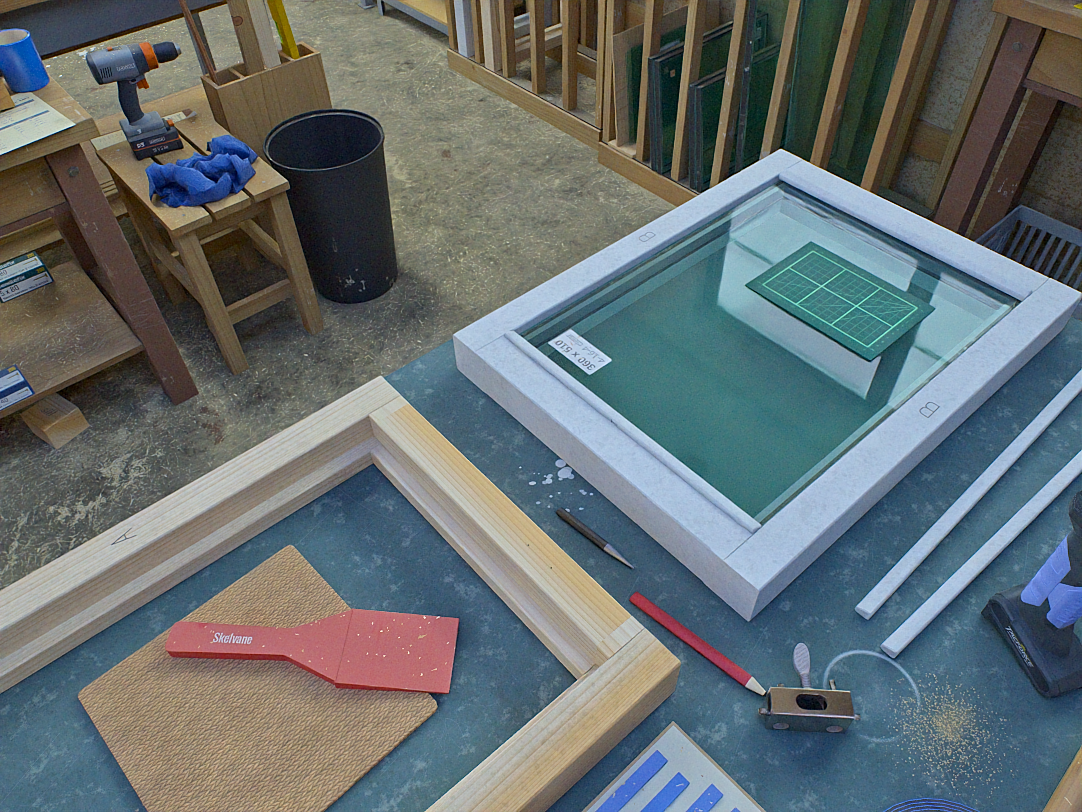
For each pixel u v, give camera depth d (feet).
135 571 2.557
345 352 7.468
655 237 3.528
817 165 7.301
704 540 2.497
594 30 11.007
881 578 2.610
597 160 9.563
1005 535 2.666
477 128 10.107
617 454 2.729
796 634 2.487
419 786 2.213
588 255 8.360
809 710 2.217
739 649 2.458
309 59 7.415
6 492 6.470
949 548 2.679
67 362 6.402
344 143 7.613
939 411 2.829
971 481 2.859
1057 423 3.029
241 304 7.109
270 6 7.121
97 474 6.573
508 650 2.471
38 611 2.393
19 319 6.756
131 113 6.554
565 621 2.374
